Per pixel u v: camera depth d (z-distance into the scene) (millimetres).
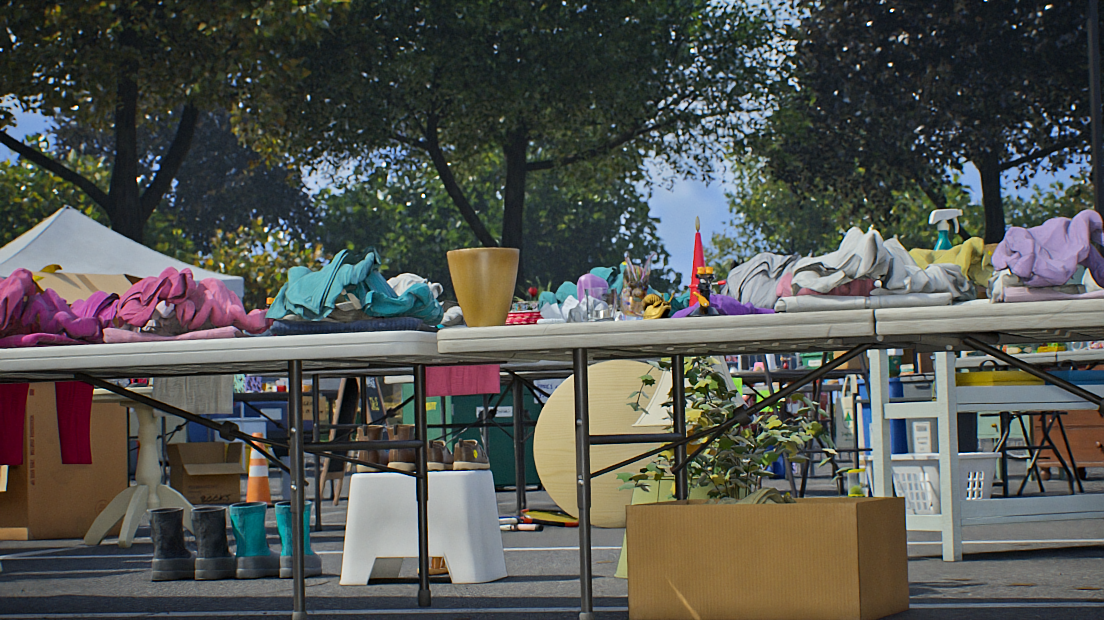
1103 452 14973
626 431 9437
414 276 5066
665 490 6032
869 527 4556
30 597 5966
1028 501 6646
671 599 4639
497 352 4821
